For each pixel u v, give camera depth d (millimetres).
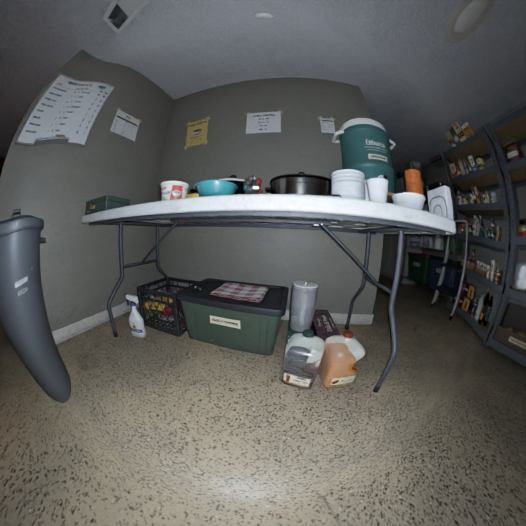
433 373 364
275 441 343
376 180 440
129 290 1195
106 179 879
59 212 564
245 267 1295
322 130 1032
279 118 1094
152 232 1430
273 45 574
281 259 1225
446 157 753
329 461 194
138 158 1120
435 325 819
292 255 1203
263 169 1180
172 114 1307
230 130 1198
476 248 565
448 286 987
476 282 520
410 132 1146
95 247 878
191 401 502
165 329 974
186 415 429
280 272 1237
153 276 1477
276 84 1045
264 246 1244
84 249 791
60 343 497
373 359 704
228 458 265
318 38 308
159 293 939
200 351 836
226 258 1324
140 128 1034
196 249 1379
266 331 795
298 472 175
